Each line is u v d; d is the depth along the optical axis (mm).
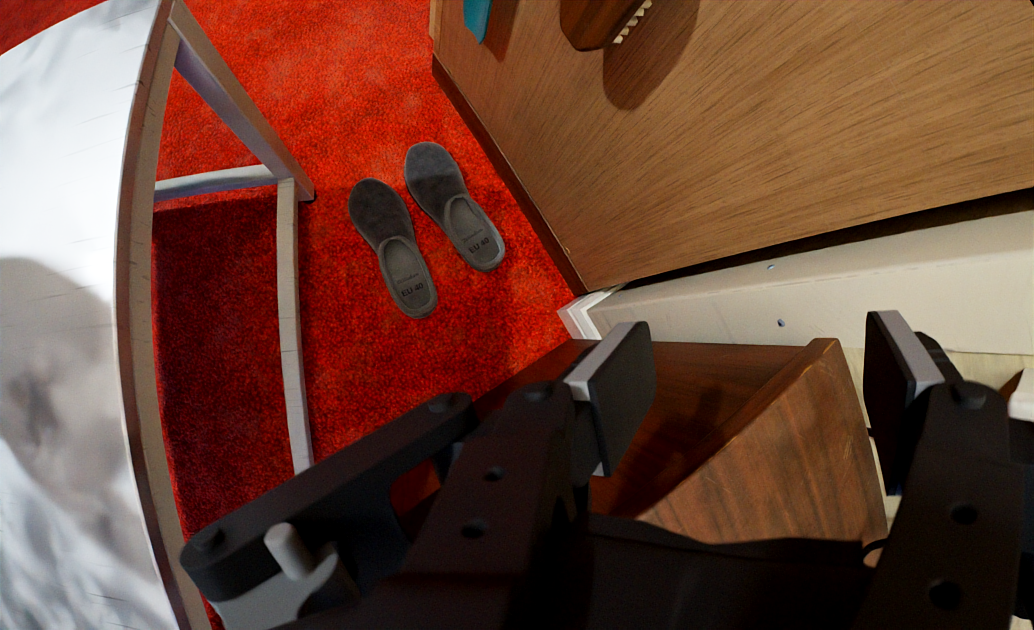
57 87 164
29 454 170
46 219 171
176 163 621
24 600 162
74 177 174
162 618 190
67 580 174
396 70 692
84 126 173
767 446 211
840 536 228
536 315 750
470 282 728
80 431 180
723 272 384
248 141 414
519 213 740
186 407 640
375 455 70
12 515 164
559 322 758
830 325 243
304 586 52
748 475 209
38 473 172
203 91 296
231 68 631
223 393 653
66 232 175
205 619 229
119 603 183
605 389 83
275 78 650
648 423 299
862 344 224
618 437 89
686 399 296
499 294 737
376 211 645
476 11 407
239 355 658
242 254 654
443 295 720
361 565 65
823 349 221
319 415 686
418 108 702
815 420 217
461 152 719
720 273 388
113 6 168
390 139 695
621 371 91
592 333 673
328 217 681
